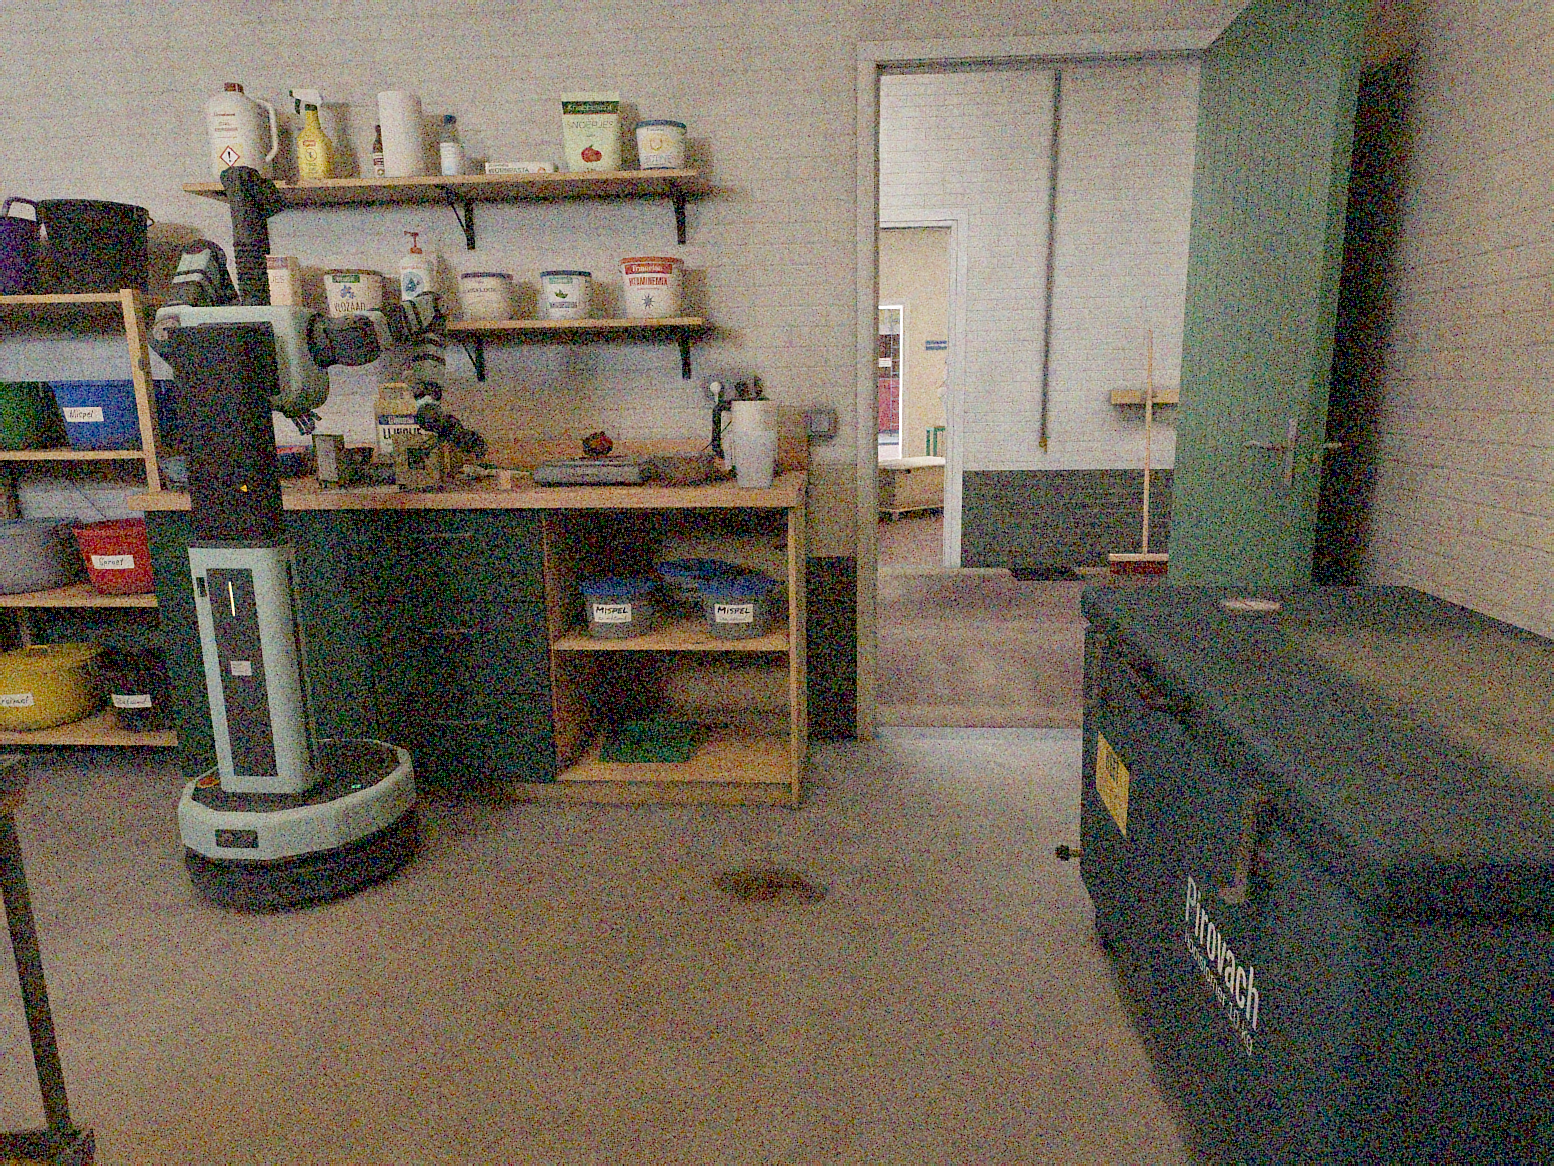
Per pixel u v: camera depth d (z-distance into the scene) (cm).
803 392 308.5
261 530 215.6
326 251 309.3
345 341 222.0
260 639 219.1
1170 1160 150.7
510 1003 191.4
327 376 230.7
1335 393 255.5
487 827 268.1
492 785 283.9
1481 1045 92.1
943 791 287.3
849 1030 182.0
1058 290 592.5
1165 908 152.4
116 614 339.2
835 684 327.4
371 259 308.9
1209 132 273.6
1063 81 568.9
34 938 117.9
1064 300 593.5
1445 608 179.8
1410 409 221.0
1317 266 203.7
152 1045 180.6
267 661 220.0
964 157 580.7
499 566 265.3
